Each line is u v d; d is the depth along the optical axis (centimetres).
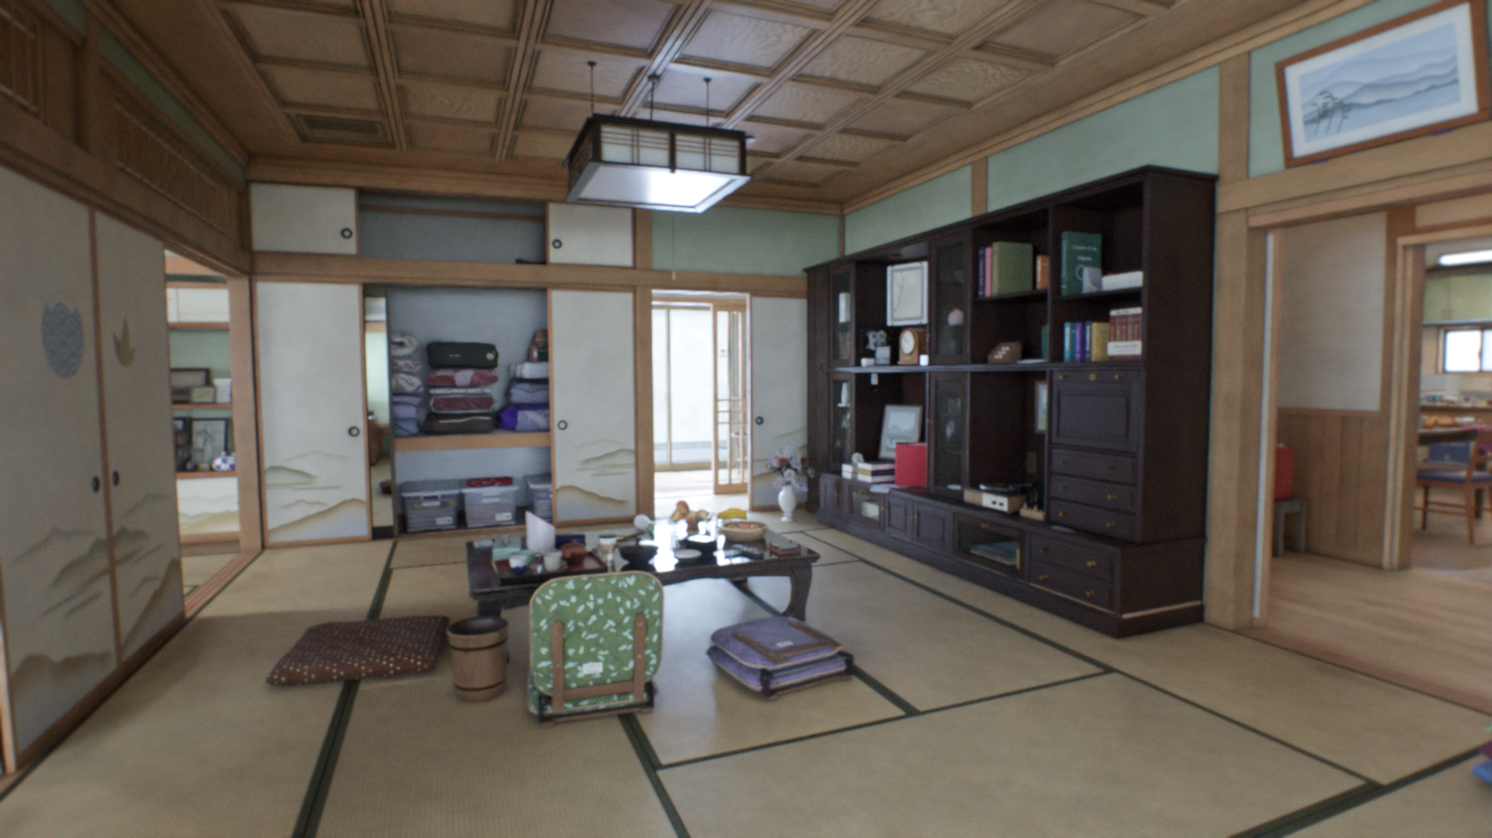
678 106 414.9
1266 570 330.7
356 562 469.5
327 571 447.6
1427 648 304.1
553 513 578.5
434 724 249.2
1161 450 328.1
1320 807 194.1
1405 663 289.1
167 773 215.9
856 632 337.3
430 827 191.3
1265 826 186.7
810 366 625.4
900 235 571.3
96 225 279.5
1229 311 328.2
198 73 352.5
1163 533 331.6
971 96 403.5
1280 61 292.8
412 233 611.9
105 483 281.5
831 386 592.0
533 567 322.2
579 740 238.3
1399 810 191.3
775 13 303.5
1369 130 271.1
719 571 329.9
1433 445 727.6
